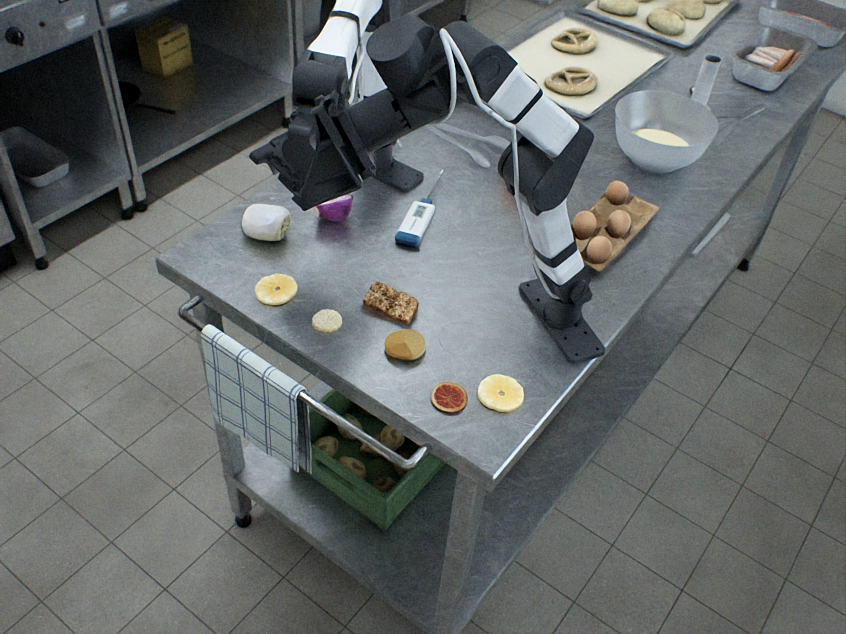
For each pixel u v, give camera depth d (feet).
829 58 7.380
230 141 11.017
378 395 4.344
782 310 9.393
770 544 7.260
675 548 7.171
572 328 4.736
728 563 7.103
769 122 6.539
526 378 4.494
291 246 5.128
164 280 9.083
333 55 4.206
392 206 5.474
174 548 6.868
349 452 6.651
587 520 7.309
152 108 9.922
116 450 7.502
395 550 6.115
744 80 6.904
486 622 6.596
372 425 6.854
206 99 10.488
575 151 3.633
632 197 5.588
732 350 8.896
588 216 5.227
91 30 8.000
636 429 8.057
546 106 3.443
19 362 8.145
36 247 8.858
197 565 6.776
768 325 9.205
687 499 7.531
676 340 7.833
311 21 11.402
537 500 6.496
